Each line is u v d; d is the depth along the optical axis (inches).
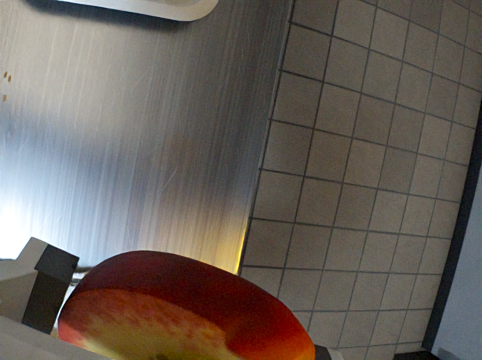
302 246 63.58
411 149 68.37
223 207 18.50
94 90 15.83
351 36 61.01
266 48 18.05
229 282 4.40
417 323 75.76
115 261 4.64
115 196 16.77
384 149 66.27
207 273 4.43
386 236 69.22
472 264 70.64
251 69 17.96
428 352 77.35
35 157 15.42
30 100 15.03
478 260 69.68
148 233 17.49
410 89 66.42
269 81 18.34
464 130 72.34
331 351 5.55
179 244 18.05
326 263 65.67
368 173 65.84
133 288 4.10
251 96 18.16
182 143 17.42
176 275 4.28
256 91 18.20
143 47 16.23
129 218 17.11
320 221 64.00
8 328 2.90
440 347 73.38
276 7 17.90
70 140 15.81
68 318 4.63
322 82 60.54
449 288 73.95
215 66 17.39
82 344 4.83
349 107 62.75
